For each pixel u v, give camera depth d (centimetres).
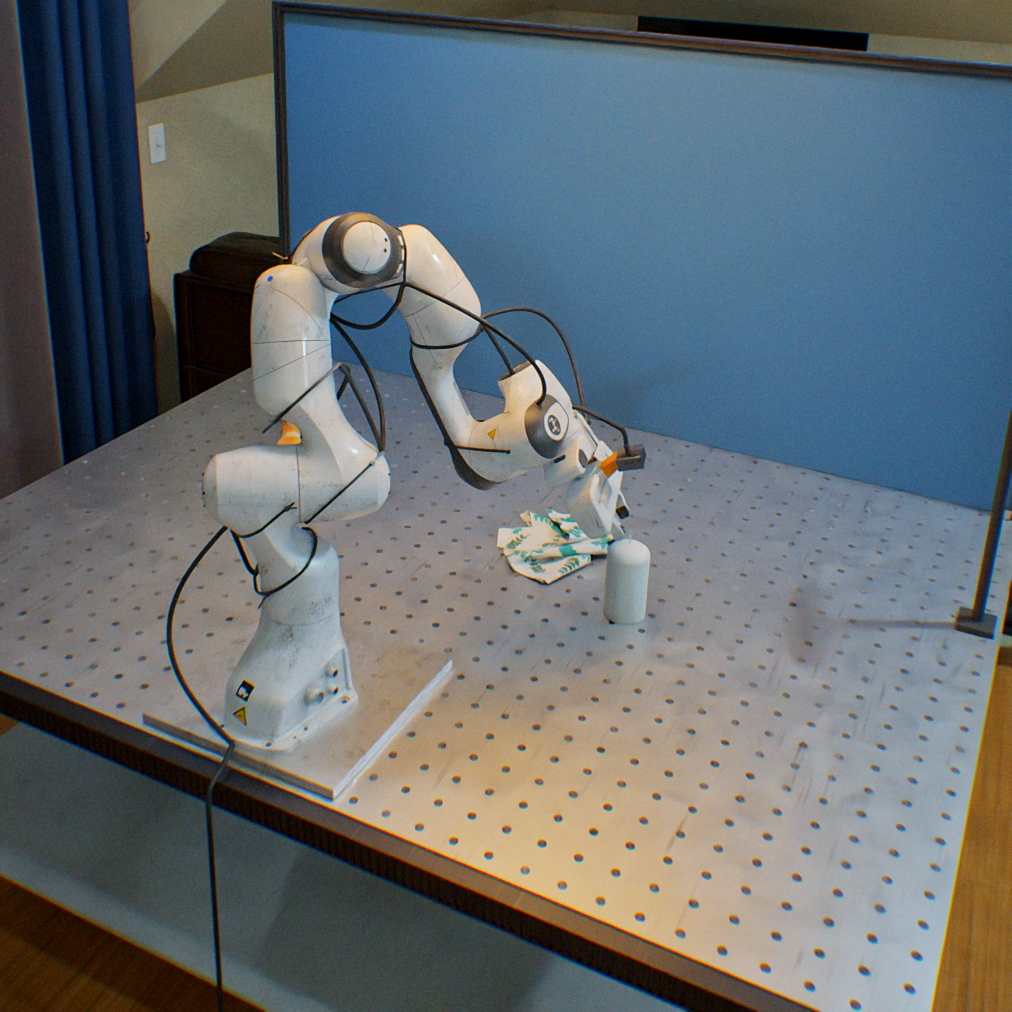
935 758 170.7
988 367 231.5
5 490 320.6
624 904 144.6
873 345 240.3
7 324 310.2
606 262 261.4
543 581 209.5
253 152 416.7
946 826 158.4
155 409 359.3
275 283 164.8
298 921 201.0
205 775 163.4
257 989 188.6
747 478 249.5
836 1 573.6
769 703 181.1
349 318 297.5
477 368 284.7
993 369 231.1
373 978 191.1
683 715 177.8
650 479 247.7
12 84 291.4
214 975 190.7
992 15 550.8
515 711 177.5
